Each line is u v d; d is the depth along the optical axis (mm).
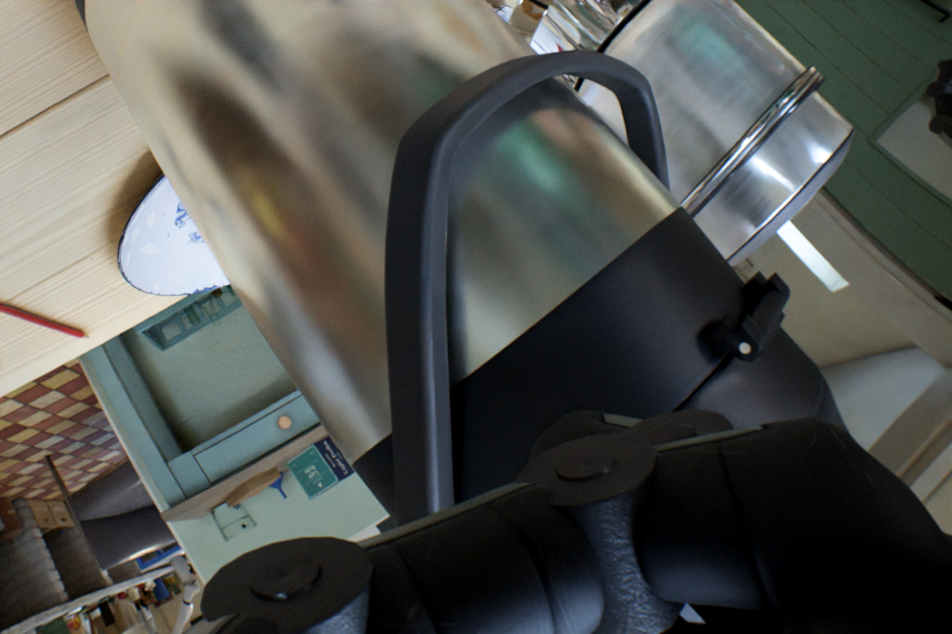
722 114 357
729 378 156
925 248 1902
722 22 380
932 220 1935
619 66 242
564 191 191
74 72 378
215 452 1563
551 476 64
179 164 256
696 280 178
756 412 150
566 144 204
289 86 224
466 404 171
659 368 159
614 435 69
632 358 161
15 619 3254
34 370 620
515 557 54
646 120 264
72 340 617
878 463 52
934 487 1608
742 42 370
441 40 226
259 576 56
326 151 211
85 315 594
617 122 408
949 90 468
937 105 470
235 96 233
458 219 190
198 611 5561
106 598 3835
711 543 52
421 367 162
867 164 2074
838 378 3485
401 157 177
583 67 223
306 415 1608
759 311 166
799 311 3835
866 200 2019
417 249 165
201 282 627
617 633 54
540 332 170
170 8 258
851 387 3253
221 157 234
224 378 1992
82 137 421
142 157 473
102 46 302
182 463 1549
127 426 1600
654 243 184
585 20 427
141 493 3023
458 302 180
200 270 621
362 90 215
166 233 551
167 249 569
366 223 198
